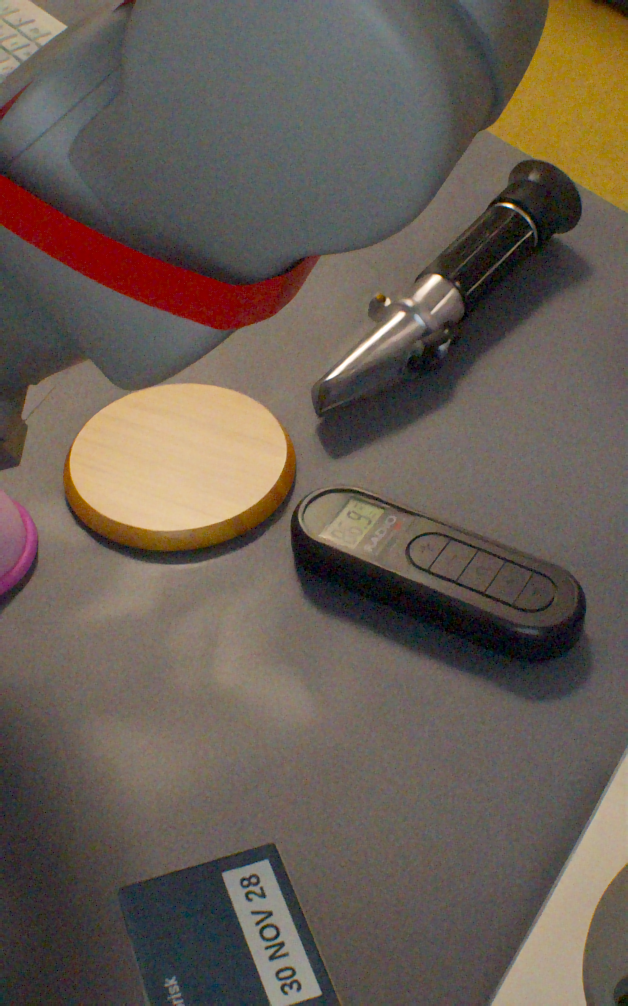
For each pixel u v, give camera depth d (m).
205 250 0.292
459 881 0.484
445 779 0.515
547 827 0.498
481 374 0.678
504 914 0.473
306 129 0.253
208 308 0.300
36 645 0.566
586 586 0.580
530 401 0.663
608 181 2.188
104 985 0.458
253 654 0.560
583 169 2.214
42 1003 0.453
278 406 0.665
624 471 0.628
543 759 0.519
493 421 0.654
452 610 0.551
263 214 0.272
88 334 0.321
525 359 0.685
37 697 0.547
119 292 0.307
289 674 0.552
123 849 0.497
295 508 0.591
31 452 0.648
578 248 0.751
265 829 0.502
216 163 0.267
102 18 0.298
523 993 0.437
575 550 0.594
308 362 0.688
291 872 0.489
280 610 0.576
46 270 0.312
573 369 0.679
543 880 0.482
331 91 0.247
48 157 0.296
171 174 0.277
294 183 0.263
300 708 0.540
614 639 0.559
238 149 0.262
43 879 0.488
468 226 0.768
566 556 0.592
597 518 0.607
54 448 0.649
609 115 2.337
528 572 0.559
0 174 0.299
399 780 0.515
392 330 0.660
